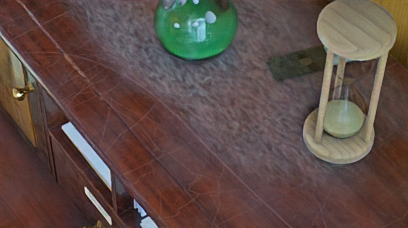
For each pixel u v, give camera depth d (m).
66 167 1.104
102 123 0.812
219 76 0.846
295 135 0.807
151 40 0.872
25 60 0.857
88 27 0.881
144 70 0.849
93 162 1.058
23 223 1.133
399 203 0.766
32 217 1.139
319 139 0.784
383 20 0.714
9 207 1.147
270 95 0.834
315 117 0.806
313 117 0.806
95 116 0.816
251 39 0.875
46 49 0.863
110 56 0.859
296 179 0.779
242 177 0.780
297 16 0.894
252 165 0.787
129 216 1.026
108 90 0.834
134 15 0.891
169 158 0.790
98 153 0.804
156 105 0.825
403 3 0.861
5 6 0.897
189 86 0.839
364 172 0.785
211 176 0.780
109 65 0.852
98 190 1.046
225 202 0.764
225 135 0.806
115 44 0.868
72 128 1.087
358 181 0.779
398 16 0.876
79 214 1.143
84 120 0.813
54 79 0.841
